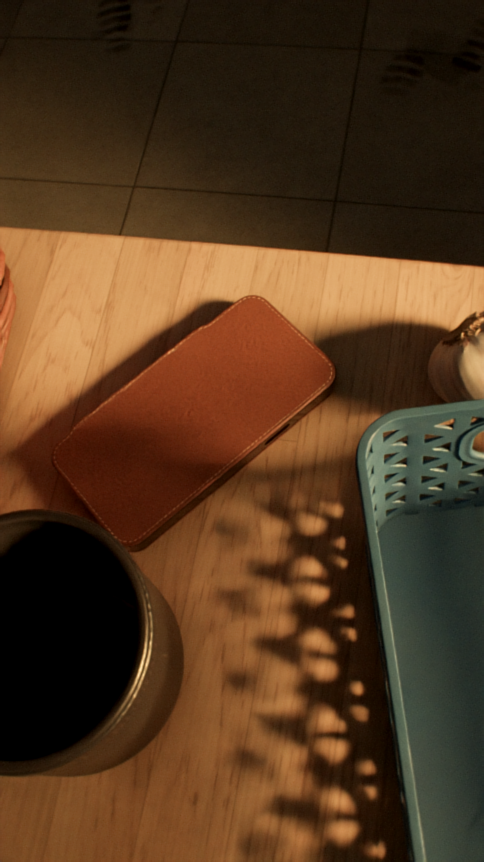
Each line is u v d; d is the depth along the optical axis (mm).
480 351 405
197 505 443
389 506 407
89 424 456
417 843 268
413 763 377
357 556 424
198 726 401
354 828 375
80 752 292
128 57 1830
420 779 374
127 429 452
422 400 453
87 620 400
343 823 377
